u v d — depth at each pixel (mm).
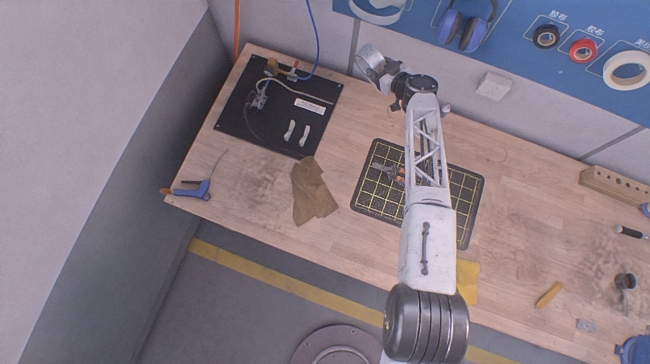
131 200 1314
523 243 1243
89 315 1283
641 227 1267
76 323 1217
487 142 1347
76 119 920
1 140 724
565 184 1308
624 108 974
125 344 1652
